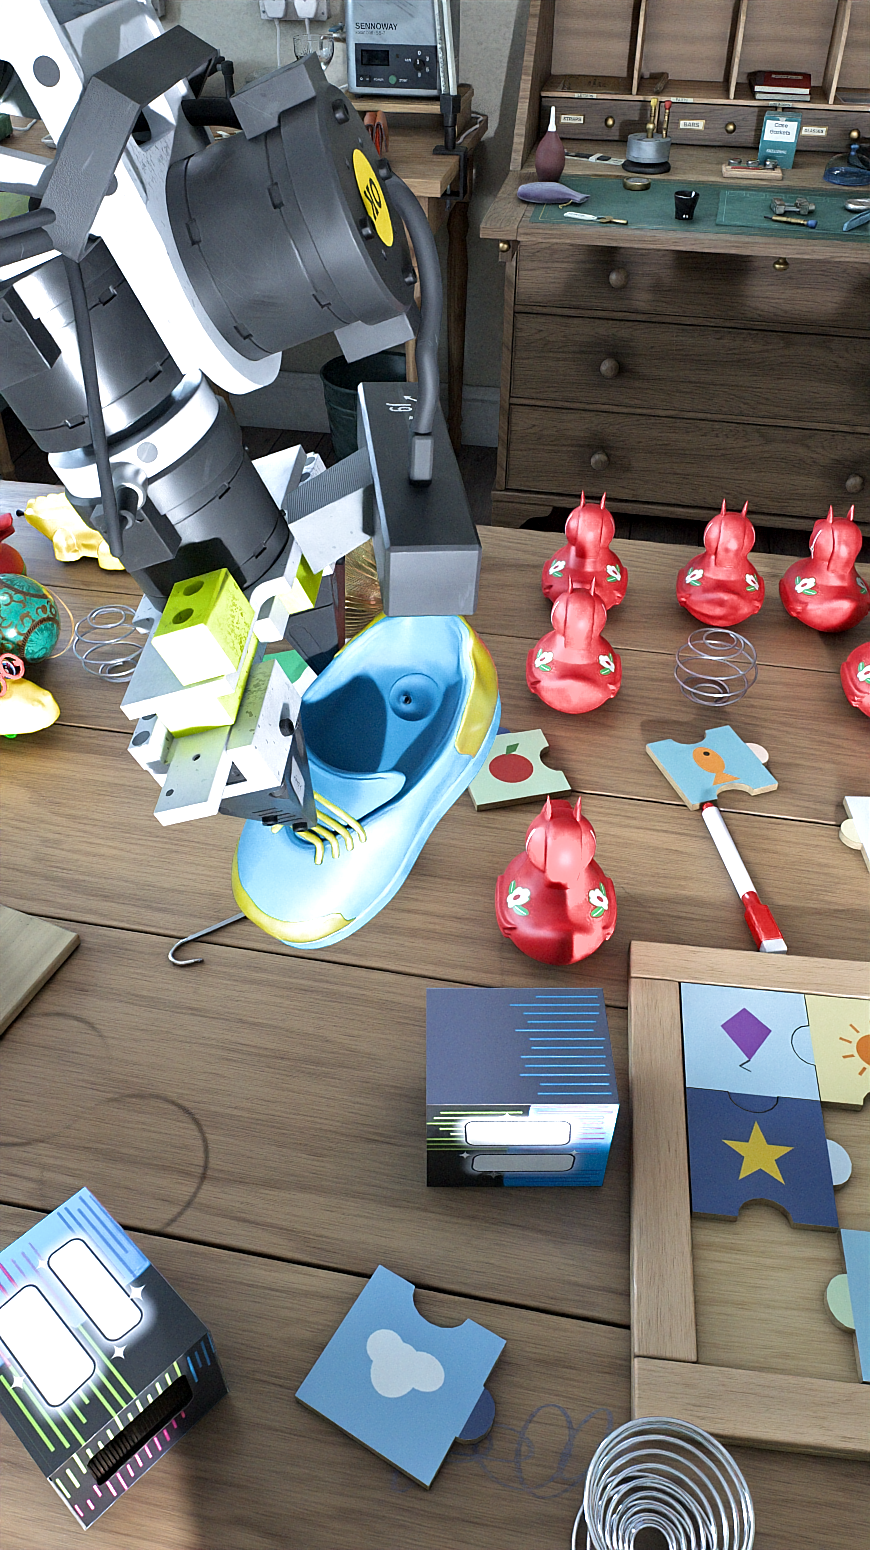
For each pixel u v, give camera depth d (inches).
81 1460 16.28
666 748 31.59
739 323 83.64
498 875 28.27
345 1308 20.18
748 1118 22.57
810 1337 19.57
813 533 35.43
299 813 16.37
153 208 11.45
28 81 10.39
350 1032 24.69
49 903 27.56
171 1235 21.25
